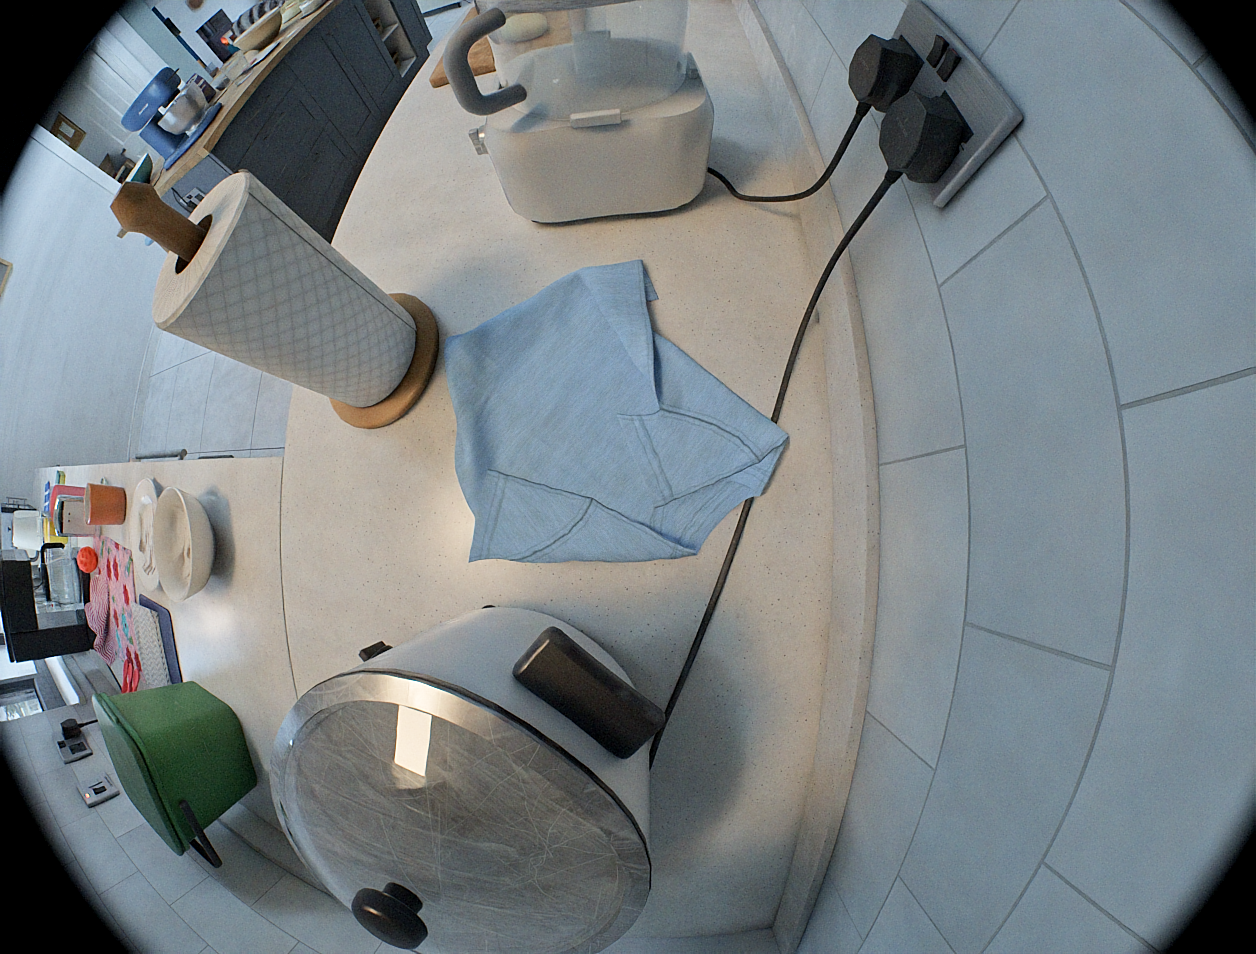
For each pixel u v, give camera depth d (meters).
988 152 0.110
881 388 0.268
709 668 0.322
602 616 0.327
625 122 0.239
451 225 0.362
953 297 0.174
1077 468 0.101
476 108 0.193
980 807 0.114
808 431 0.341
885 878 0.161
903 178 0.192
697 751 0.315
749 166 0.370
